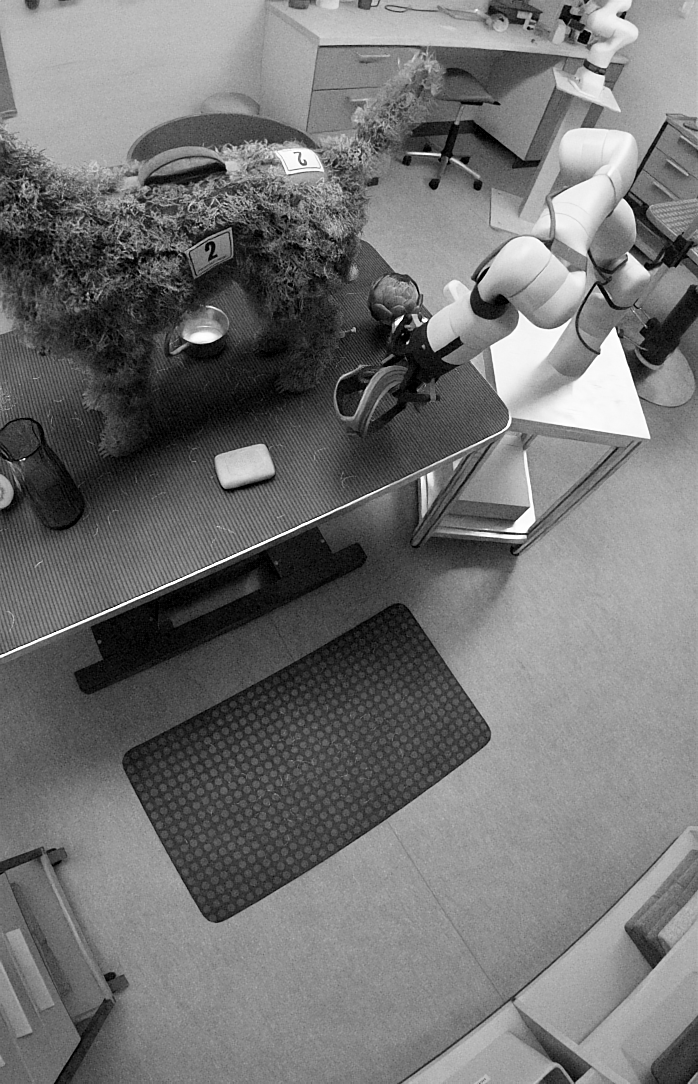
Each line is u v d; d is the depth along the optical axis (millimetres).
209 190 609
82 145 2327
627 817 1388
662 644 1735
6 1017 556
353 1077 912
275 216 643
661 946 982
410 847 1279
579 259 558
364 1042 968
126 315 625
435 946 1133
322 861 1221
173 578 776
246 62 2425
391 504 1866
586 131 678
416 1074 881
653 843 1347
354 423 786
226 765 1319
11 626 685
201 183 605
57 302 554
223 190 617
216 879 1148
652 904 1131
